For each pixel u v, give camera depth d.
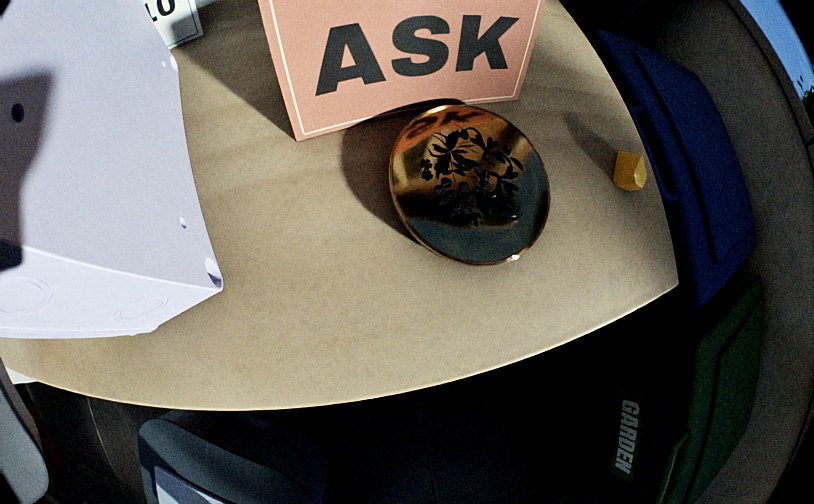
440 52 0.122
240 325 0.125
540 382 0.706
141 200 0.074
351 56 0.112
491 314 0.138
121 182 0.063
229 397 0.118
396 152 0.136
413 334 0.133
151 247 0.073
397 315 0.134
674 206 0.255
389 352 0.130
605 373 0.438
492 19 0.110
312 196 0.140
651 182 0.167
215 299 0.126
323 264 0.134
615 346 0.432
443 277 0.139
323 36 0.100
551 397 0.643
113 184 0.059
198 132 0.140
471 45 0.122
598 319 0.143
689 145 0.244
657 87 0.261
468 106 0.145
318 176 0.142
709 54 0.286
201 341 0.121
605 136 0.168
